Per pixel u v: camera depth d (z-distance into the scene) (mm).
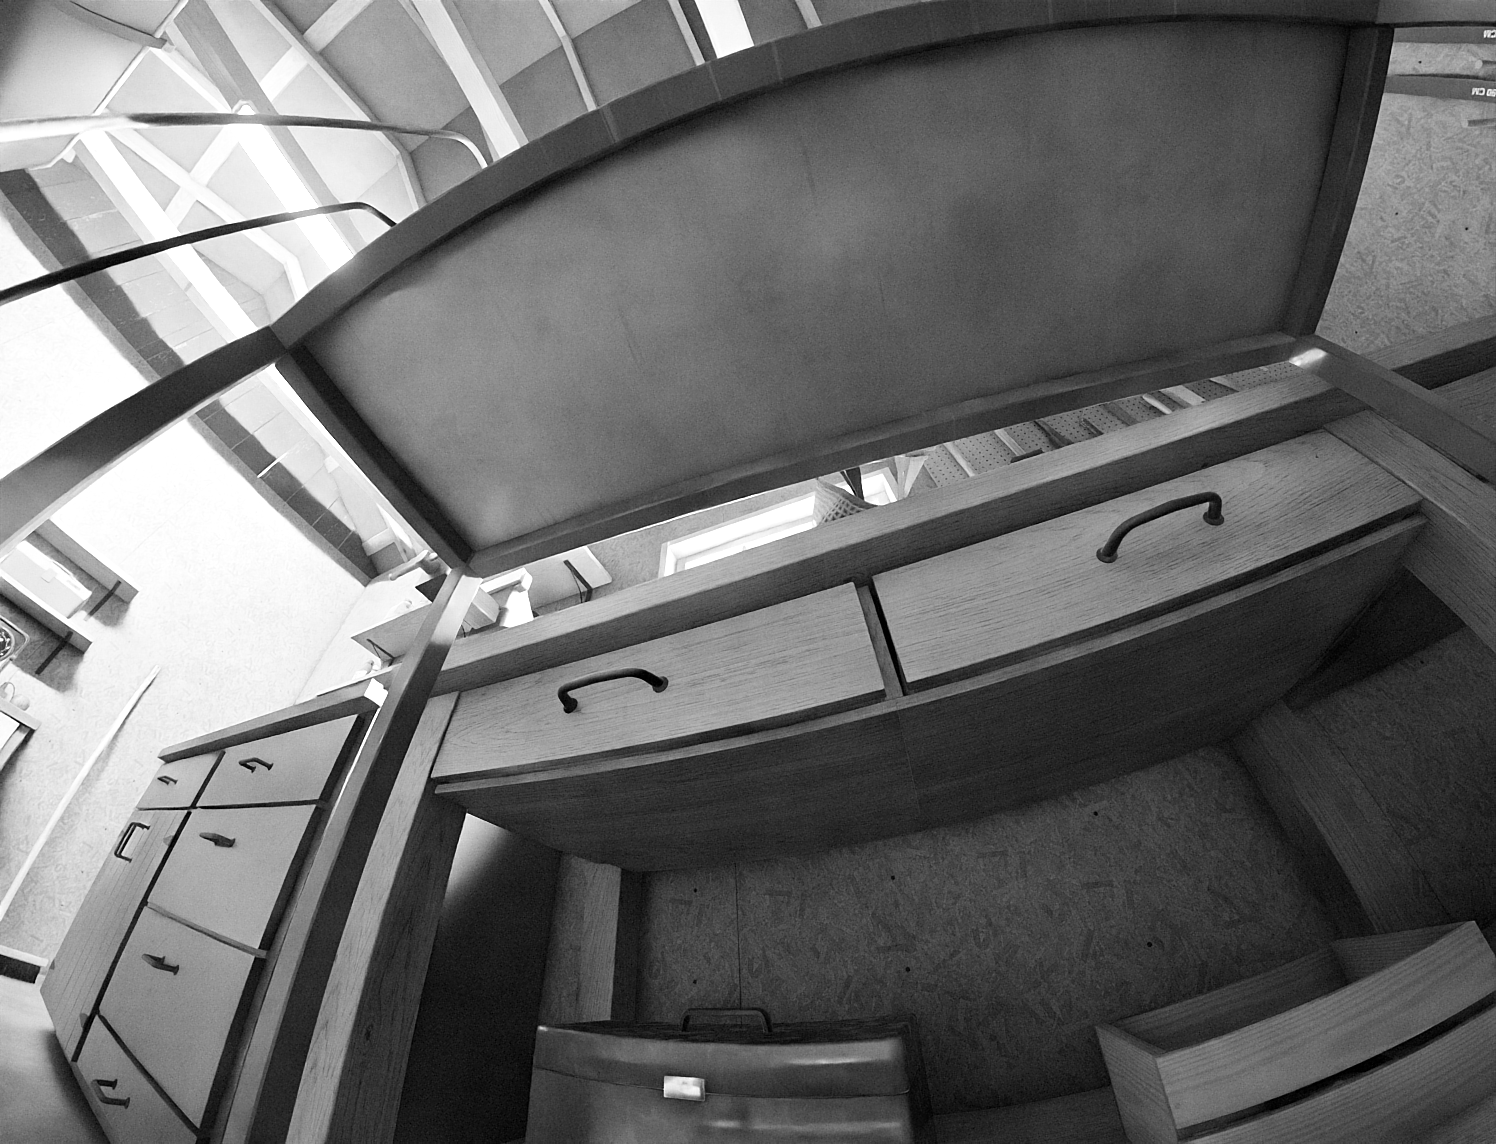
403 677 340
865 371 342
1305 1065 167
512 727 542
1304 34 142
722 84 196
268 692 2120
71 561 1302
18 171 967
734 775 485
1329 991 261
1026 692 392
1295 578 301
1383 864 352
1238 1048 200
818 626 472
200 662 1804
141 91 1170
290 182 1231
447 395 336
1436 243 588
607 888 830
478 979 690
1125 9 151
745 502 1748
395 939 410
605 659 562
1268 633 364
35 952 766
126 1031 368
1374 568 300
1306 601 329
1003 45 188
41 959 710
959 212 260
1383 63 125
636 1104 356
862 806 597
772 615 507
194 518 1920
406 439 360
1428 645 480
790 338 323
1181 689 431
